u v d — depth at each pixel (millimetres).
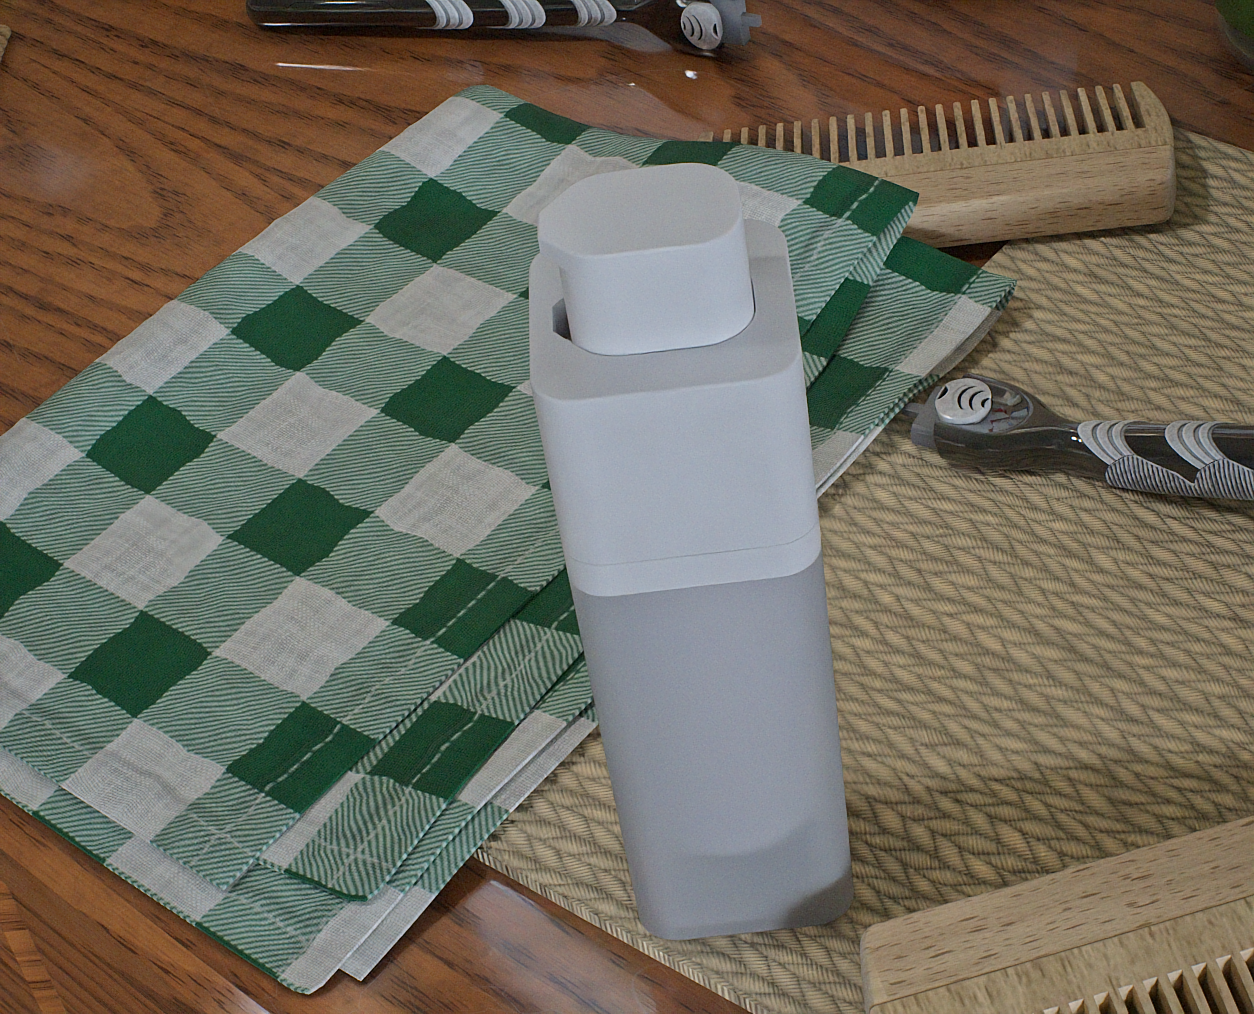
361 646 479
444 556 494
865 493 495
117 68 649
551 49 630
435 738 459
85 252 591
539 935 430
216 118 626
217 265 567
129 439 530
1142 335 520
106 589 499
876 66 608
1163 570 471
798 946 418
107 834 455
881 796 440
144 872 448
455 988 424
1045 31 611
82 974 541
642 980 421
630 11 618
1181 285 530
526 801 448
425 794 448
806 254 534
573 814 445
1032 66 601
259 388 539
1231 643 456
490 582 488
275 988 428
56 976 558
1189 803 430
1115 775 437
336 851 443
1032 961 396
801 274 532
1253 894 400
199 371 542
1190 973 392
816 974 414
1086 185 538
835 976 413
